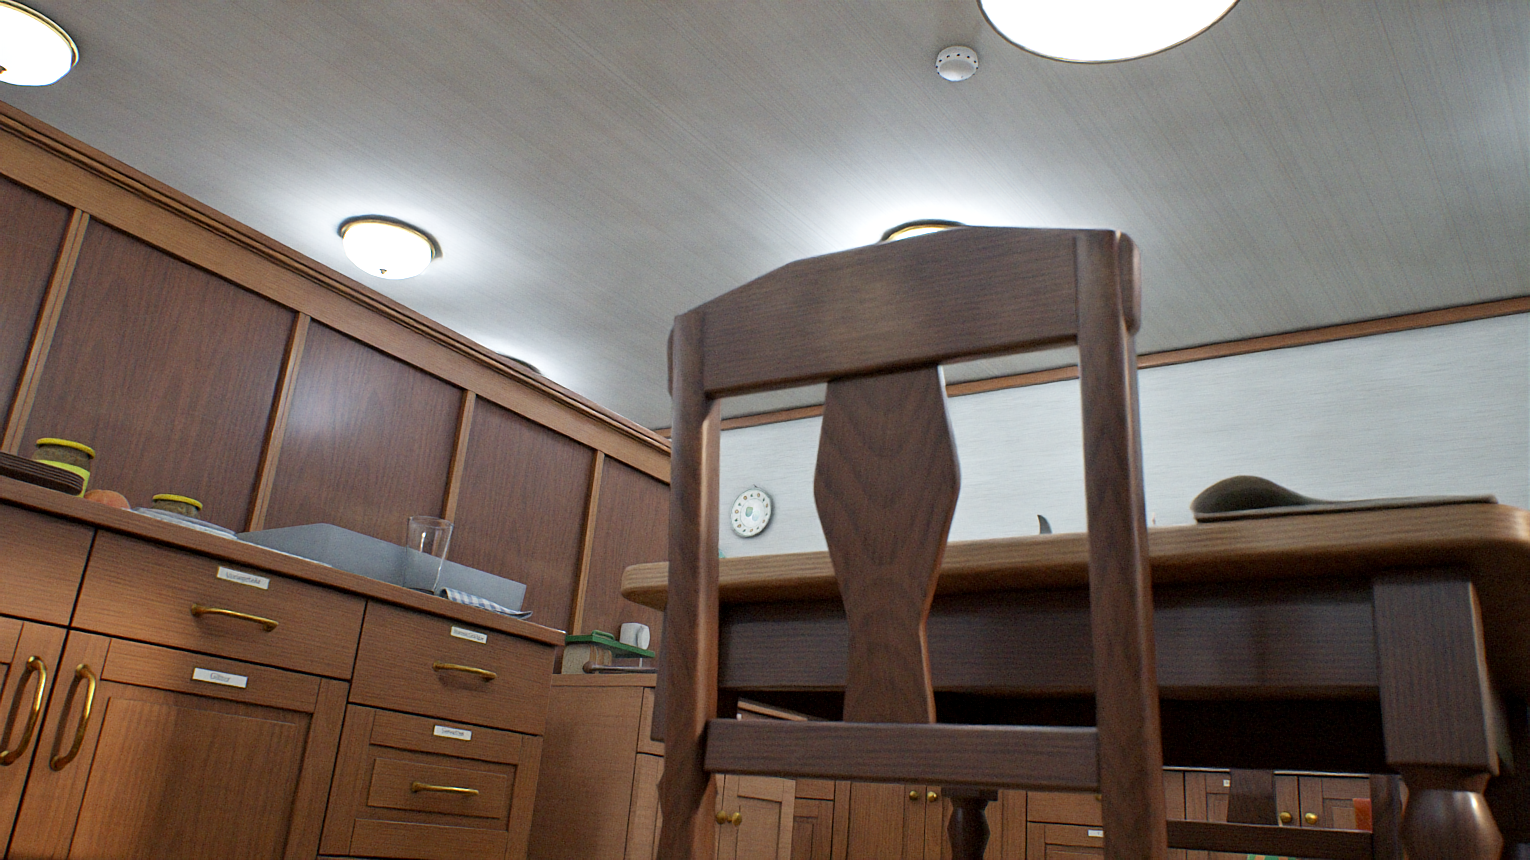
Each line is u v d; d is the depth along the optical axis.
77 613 1.704
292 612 1.988
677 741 0.903
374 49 3.324
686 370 0.963
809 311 0.913
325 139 3.794
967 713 1.677
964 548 0.993
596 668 2.887
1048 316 0.806
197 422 2.395
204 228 2.440
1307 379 4.436
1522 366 4.043
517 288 4.723
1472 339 4.159
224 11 3.221
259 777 1.908
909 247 0.875
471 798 2.259
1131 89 3.200
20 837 1.608
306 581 2.023
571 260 4.450
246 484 2.468
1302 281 4.117
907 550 0.843
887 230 4.032
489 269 4.583
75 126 3.851
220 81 3.538
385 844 2.085
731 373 0.942
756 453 5.823
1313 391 4.410
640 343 5.143
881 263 0.885
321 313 2.650
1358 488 4.214
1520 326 4.086
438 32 3.227
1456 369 4.157
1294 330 4.479
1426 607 0.826
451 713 2.239
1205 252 3.987
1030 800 3.830
